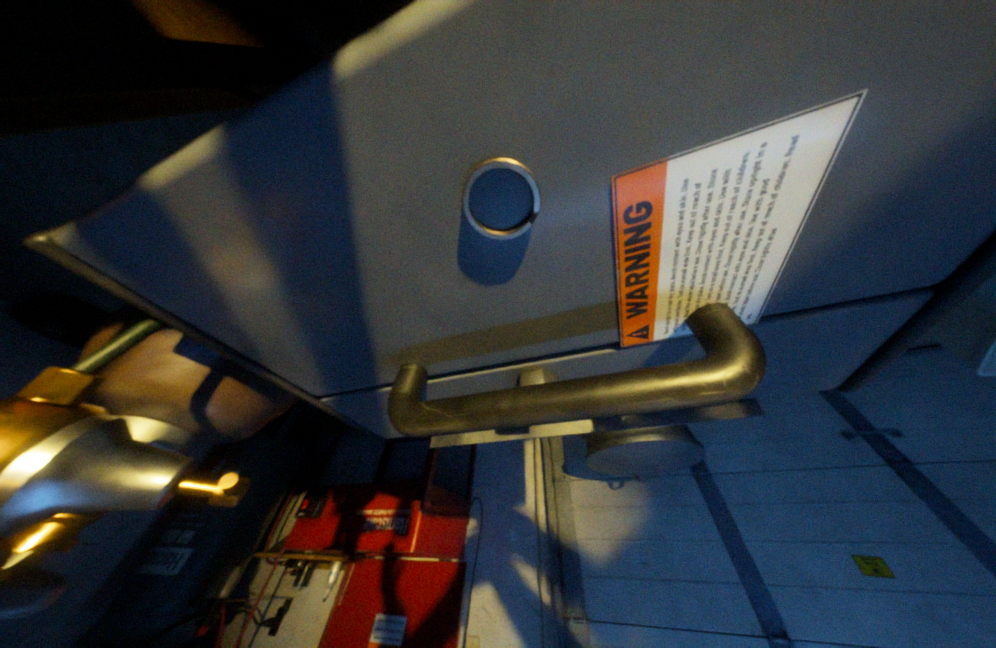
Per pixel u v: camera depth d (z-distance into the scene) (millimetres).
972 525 962
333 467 2195
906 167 92
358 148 94
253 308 156
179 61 402
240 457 1795
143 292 150
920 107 81
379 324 162
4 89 260
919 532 991
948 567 922
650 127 87
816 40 72
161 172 104
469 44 75
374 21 635
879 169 93
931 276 123
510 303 145
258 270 135
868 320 144
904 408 1238
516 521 1493
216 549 1512
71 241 127
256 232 120
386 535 1168
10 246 1146
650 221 109
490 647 1193
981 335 665
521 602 1260
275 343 180
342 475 2109
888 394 1291
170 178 105
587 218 109
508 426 141
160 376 207
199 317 163
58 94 290
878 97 79
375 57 78
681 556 1154
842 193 99
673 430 982
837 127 85
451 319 156
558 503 1441
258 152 96
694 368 119
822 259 119
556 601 1161
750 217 106
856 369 177
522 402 137
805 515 1114
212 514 1576
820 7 68
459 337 168
